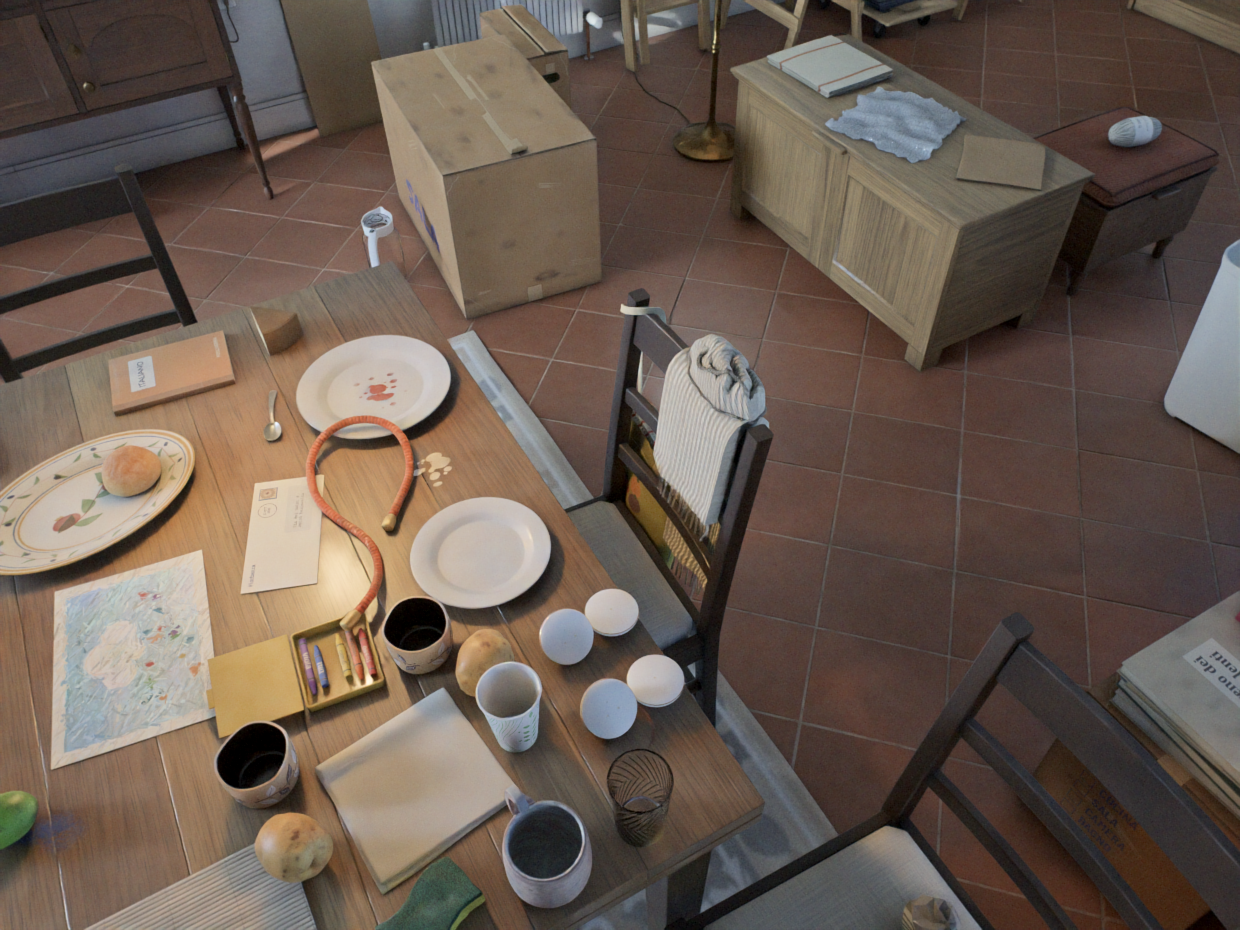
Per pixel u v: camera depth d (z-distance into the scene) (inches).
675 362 59.92
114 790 47.60
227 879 44.34
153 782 47.84
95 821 46.55
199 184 144.24
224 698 50.03
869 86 116.64
